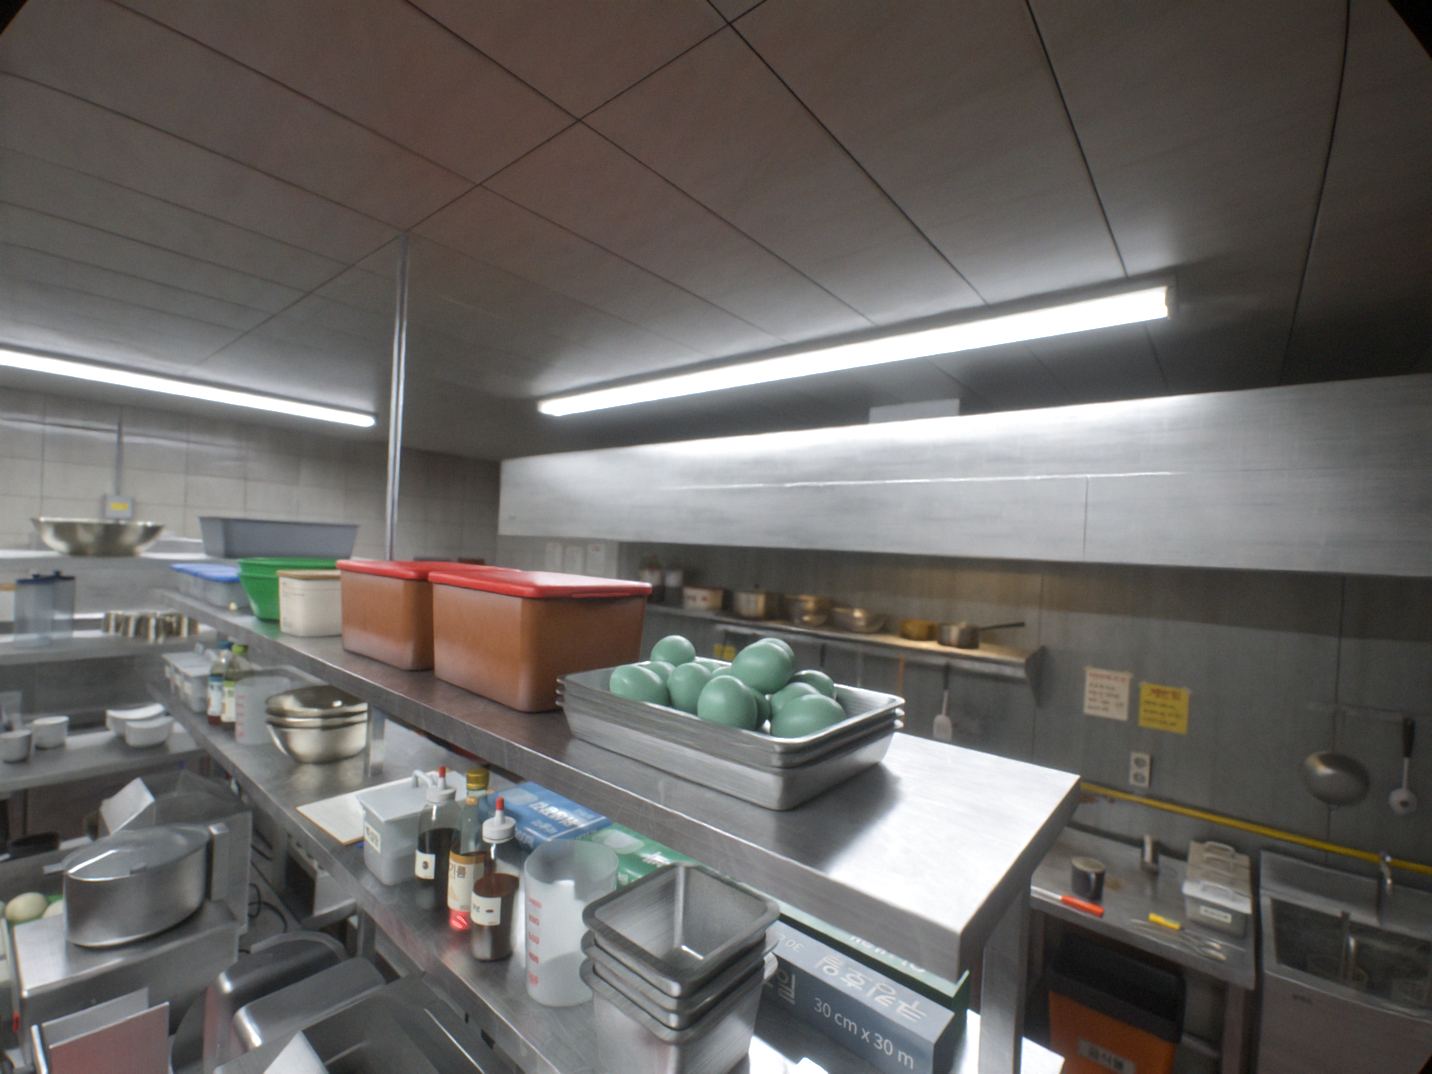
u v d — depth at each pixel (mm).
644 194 1188
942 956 403
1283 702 2211
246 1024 990
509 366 2431
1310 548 1489
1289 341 1774
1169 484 1666
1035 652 2590
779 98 916
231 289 1772
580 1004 750
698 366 2303
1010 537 1919
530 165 1113
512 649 850
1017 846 519
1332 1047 1621
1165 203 1131
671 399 2856
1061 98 893
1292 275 1378
